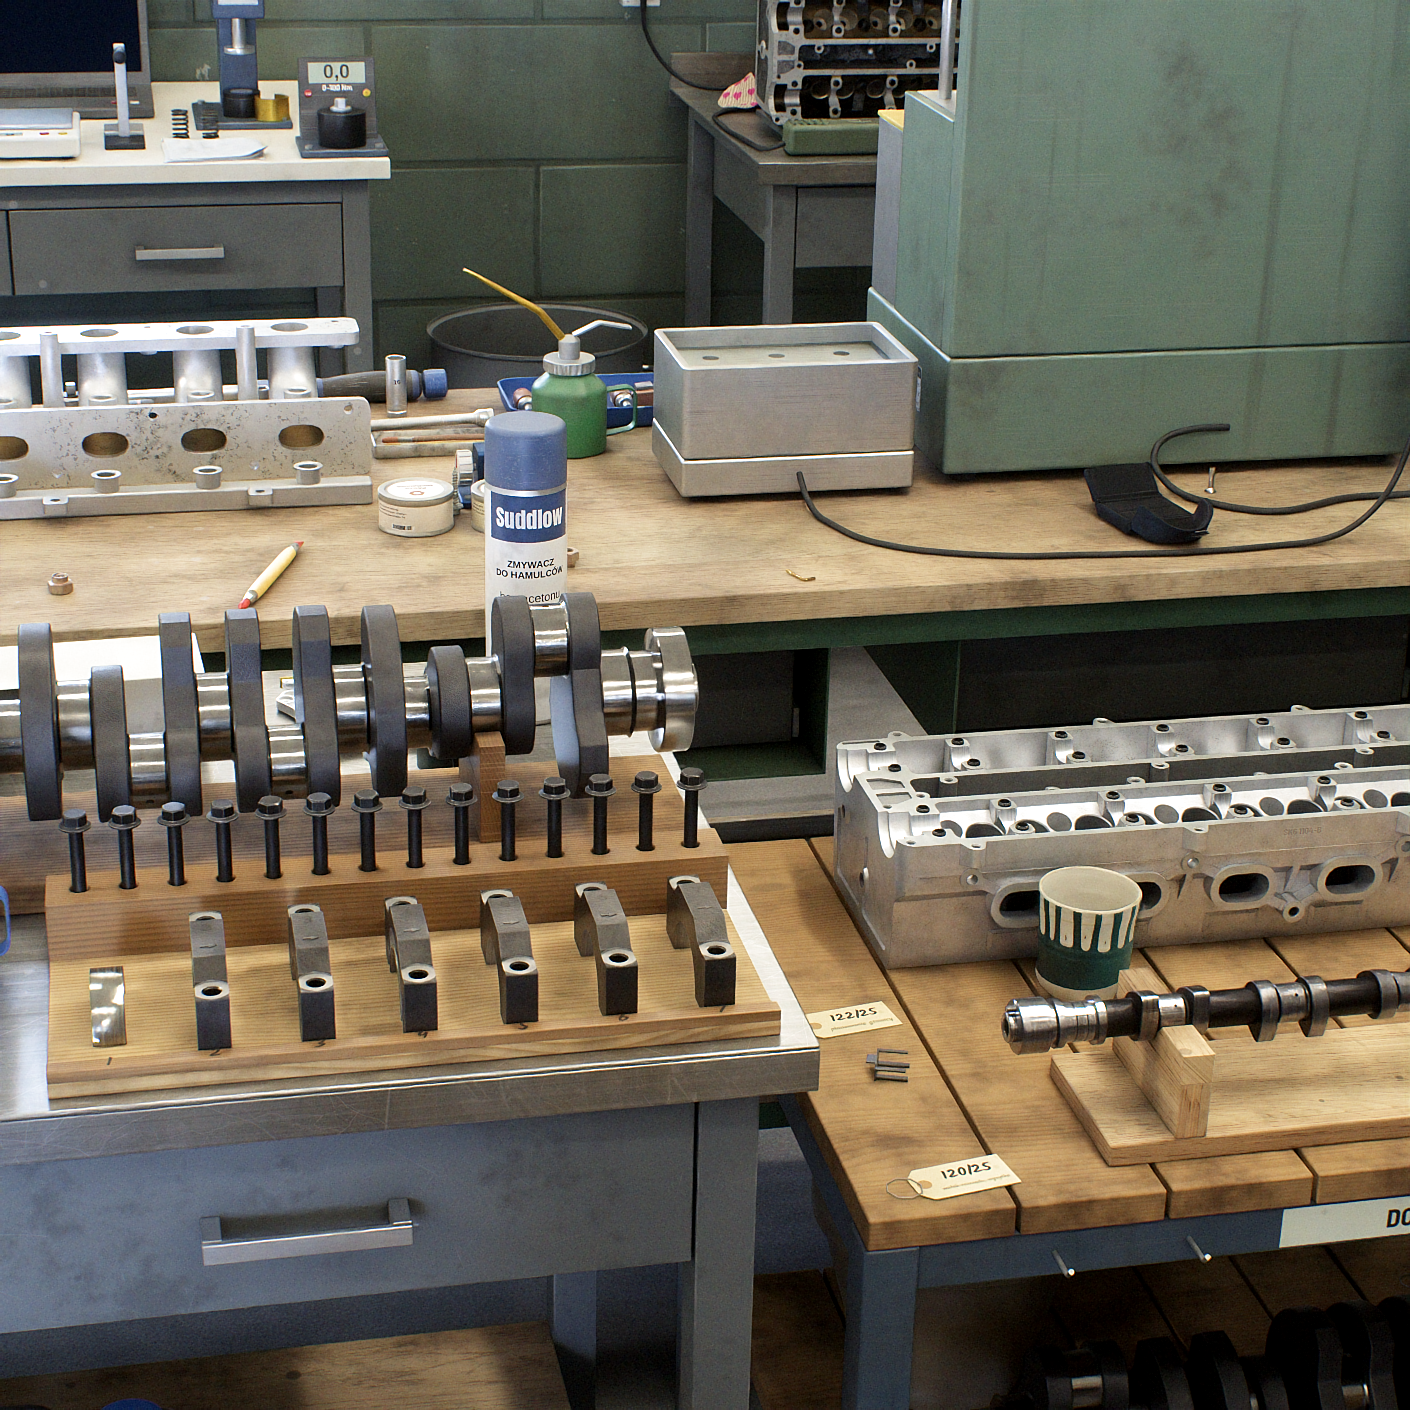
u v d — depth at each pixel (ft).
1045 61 8.064
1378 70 8.303
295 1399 7.696
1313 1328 7.068
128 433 8.316
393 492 7.989
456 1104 5.280
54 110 13.226
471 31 15.212
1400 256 8.561
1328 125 8.337
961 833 7.058
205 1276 5.427
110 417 8.285
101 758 5.796
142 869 5.706
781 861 7.615
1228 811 7.058
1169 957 7.123
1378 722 7.756
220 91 13.927
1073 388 8.495
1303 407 8.694
